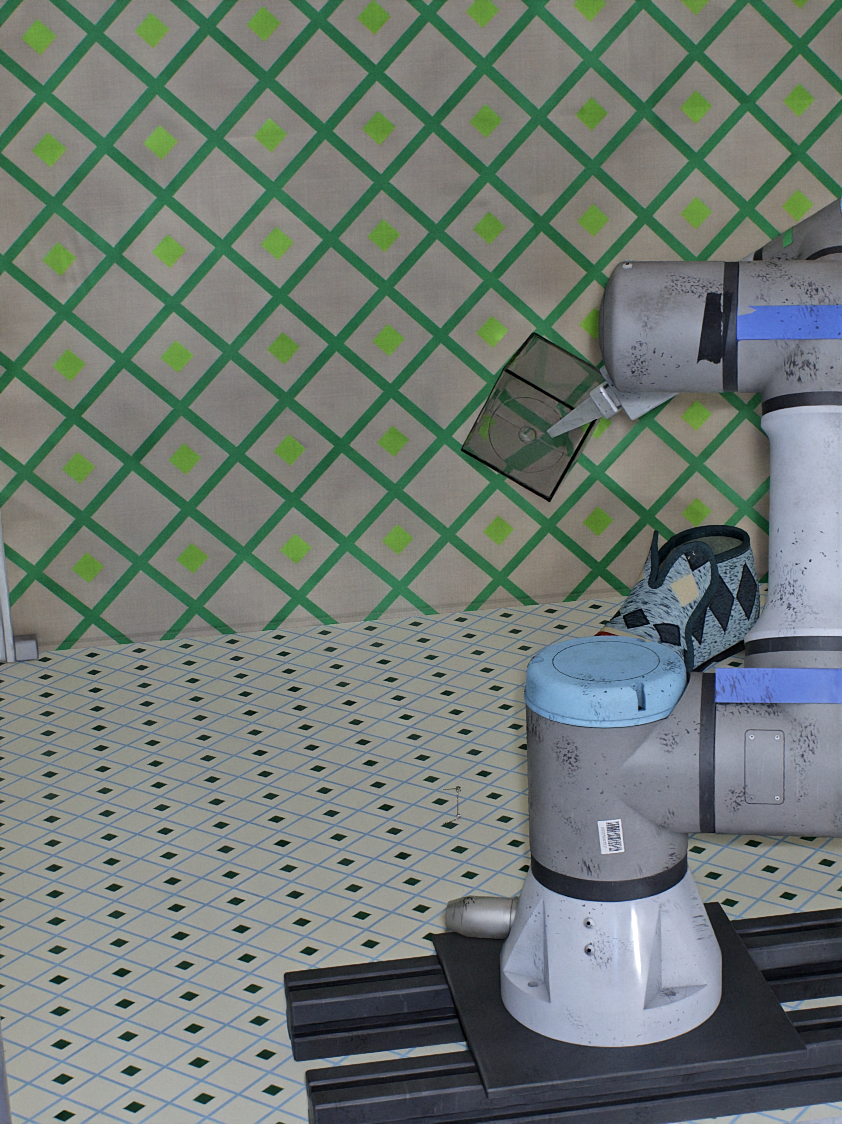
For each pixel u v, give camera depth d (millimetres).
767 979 1464
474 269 2021
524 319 2043
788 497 1333
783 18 1995
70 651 2068
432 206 1998
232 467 2043
